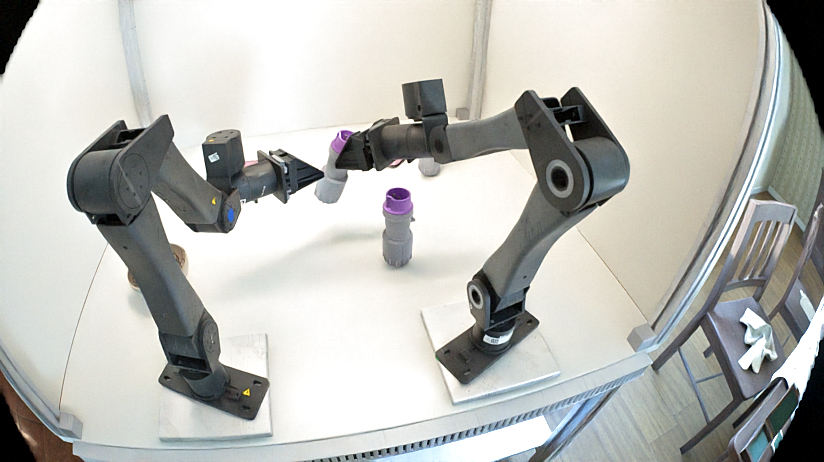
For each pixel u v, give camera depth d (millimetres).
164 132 373
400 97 1319
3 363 293
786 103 2182
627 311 719
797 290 1215
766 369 930
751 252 1069
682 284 567
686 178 563
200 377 505
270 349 646
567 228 439
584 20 736
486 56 1246
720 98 450
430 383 608
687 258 543
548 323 702
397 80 1277
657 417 1316
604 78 726
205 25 996
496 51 1172
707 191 519
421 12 1142
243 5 993
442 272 803
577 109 383
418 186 1043
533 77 999
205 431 500
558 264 825
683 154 561
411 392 595
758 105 354
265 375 588
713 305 1164
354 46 1169
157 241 383
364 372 622
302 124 1296
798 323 1055
